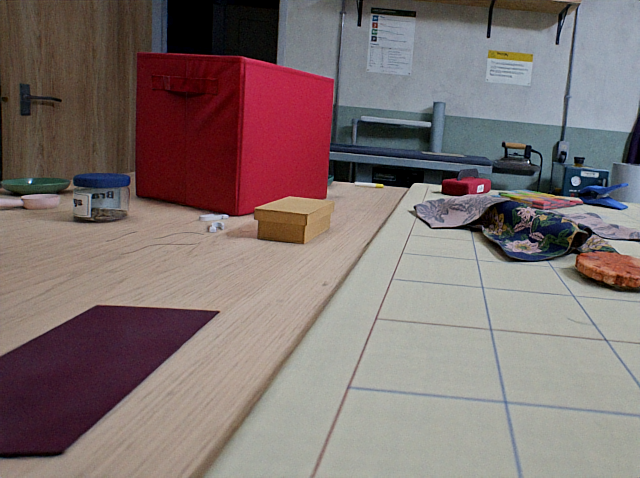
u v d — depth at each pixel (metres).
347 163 2.945
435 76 2.877
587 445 0.243
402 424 0.246
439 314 0.398
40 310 0.384
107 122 2.587
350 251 0.632
